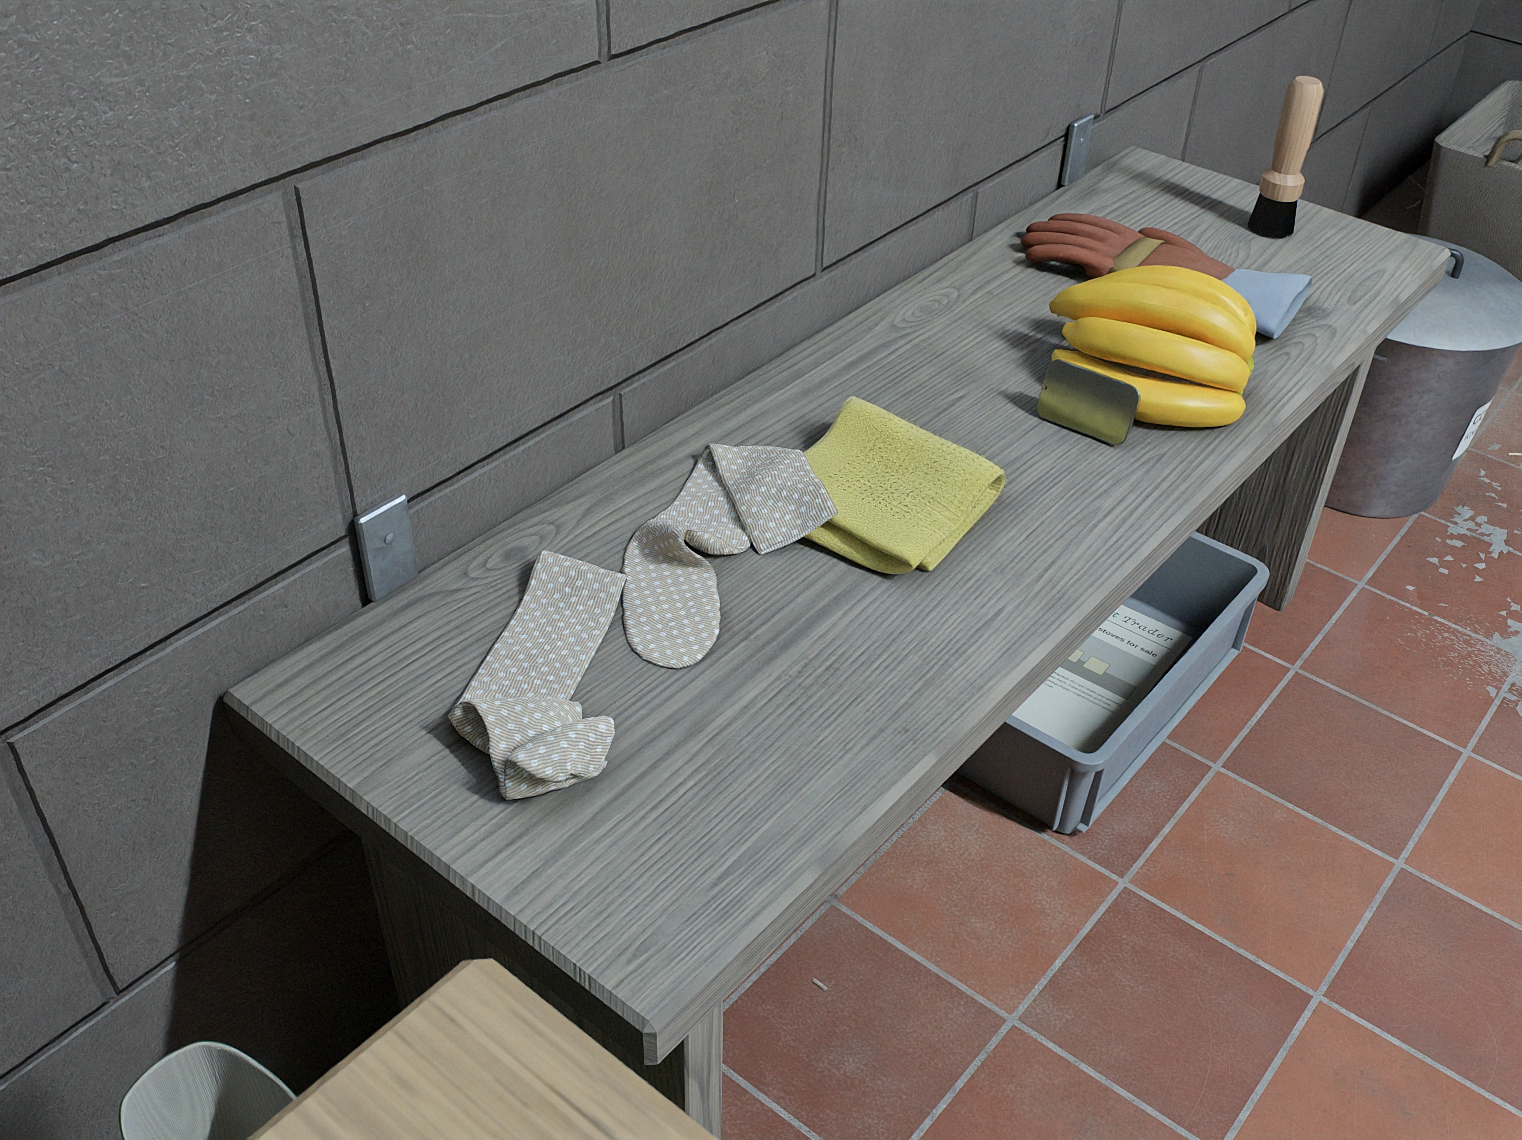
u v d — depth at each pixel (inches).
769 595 39.22
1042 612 38.98
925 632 38.22
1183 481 43.97
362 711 35.34
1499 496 74.68
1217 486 44.22
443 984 10.59
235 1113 33.12
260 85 29.68
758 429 45.50
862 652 37.54
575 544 40.71
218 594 34.67
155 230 29.22
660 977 29.63
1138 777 58.47
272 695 35.67
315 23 30.05
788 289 48.34
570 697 35.86
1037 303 52.47
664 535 39.58
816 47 43.86
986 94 53.02
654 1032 28.85
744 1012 49.42
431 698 35.76
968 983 50.57
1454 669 64.06
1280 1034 49.20
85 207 27.81
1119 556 40.99
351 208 32.89
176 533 32.92
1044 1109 46.82
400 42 31.95
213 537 33.82
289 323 32.91
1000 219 58.11
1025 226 57.43
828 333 50.31
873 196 49.98
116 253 28.75
